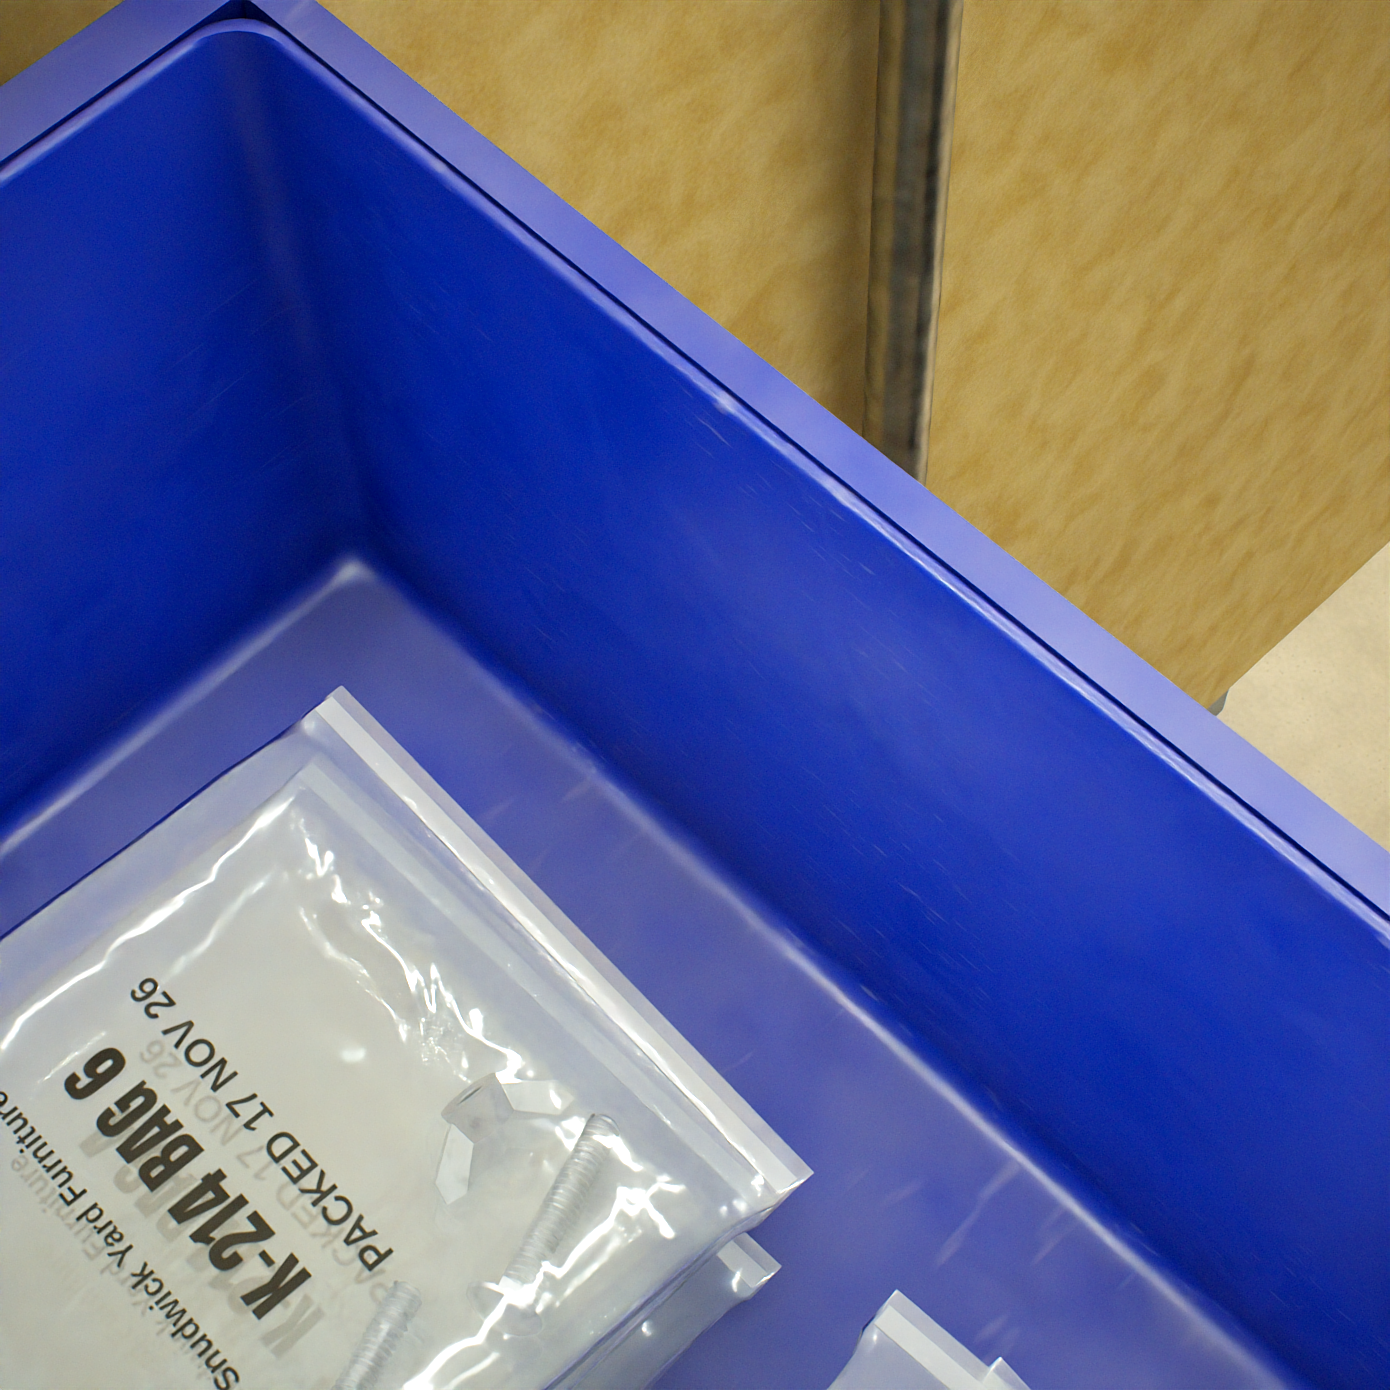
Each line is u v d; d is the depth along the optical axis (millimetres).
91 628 601
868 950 583
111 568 593
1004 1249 572
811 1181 580
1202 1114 510
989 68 825
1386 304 1217
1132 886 472
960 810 504
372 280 549
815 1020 597
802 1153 583
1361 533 1415
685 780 599
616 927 609
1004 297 933
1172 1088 513
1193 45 915
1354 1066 454
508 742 632
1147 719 440
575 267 487
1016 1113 579
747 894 610
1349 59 1016
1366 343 1232
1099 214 945
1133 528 1168
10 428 541
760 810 577
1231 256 1054
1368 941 425
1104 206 944
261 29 514
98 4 550
